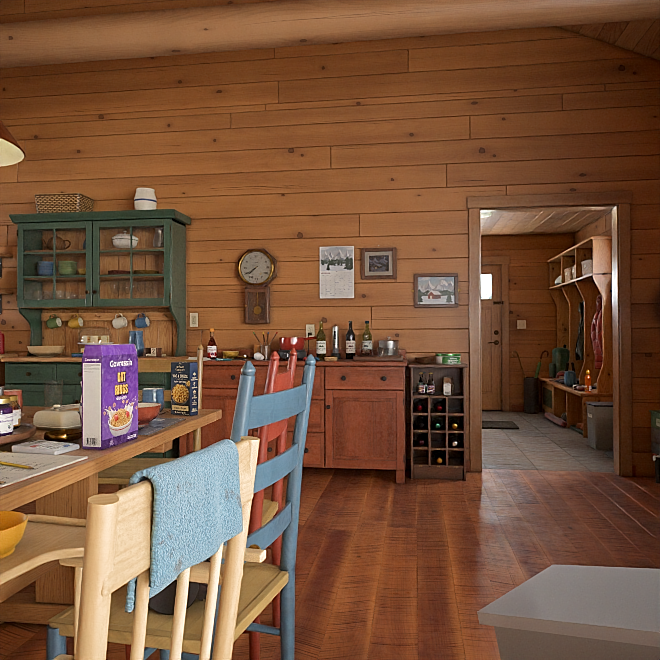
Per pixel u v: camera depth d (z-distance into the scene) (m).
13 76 5.214
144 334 4.999
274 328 4.852
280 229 4.855
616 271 4.494
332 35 3.543
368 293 4.746
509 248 8.179
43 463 1.446
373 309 4.739
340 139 4.791
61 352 4.883
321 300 4.800
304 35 3.554
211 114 4.951
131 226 4.701
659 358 4.429
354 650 2.017
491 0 3.335
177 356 4.776
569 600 1.062
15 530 0.873
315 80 4.826
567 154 4.539
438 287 4.654
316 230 4.812
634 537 3.121
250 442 0.847
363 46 4.772
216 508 0.715
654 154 4.450
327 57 4.813
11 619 2.192
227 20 3.558
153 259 4.995
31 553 0.889
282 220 4.853
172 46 3.678
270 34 3.562
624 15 3.320
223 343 4.913
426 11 3.392
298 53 4.848
